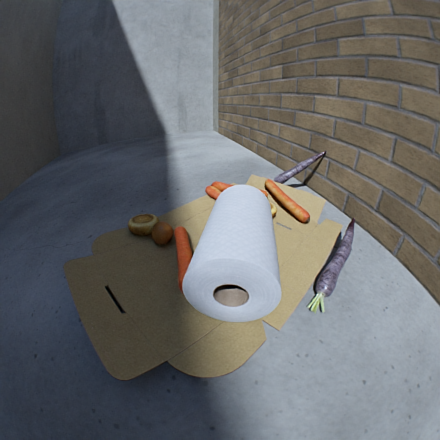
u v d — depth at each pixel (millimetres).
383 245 410
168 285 316
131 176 819
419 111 227
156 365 180
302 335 251
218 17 1162
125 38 1192
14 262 327
